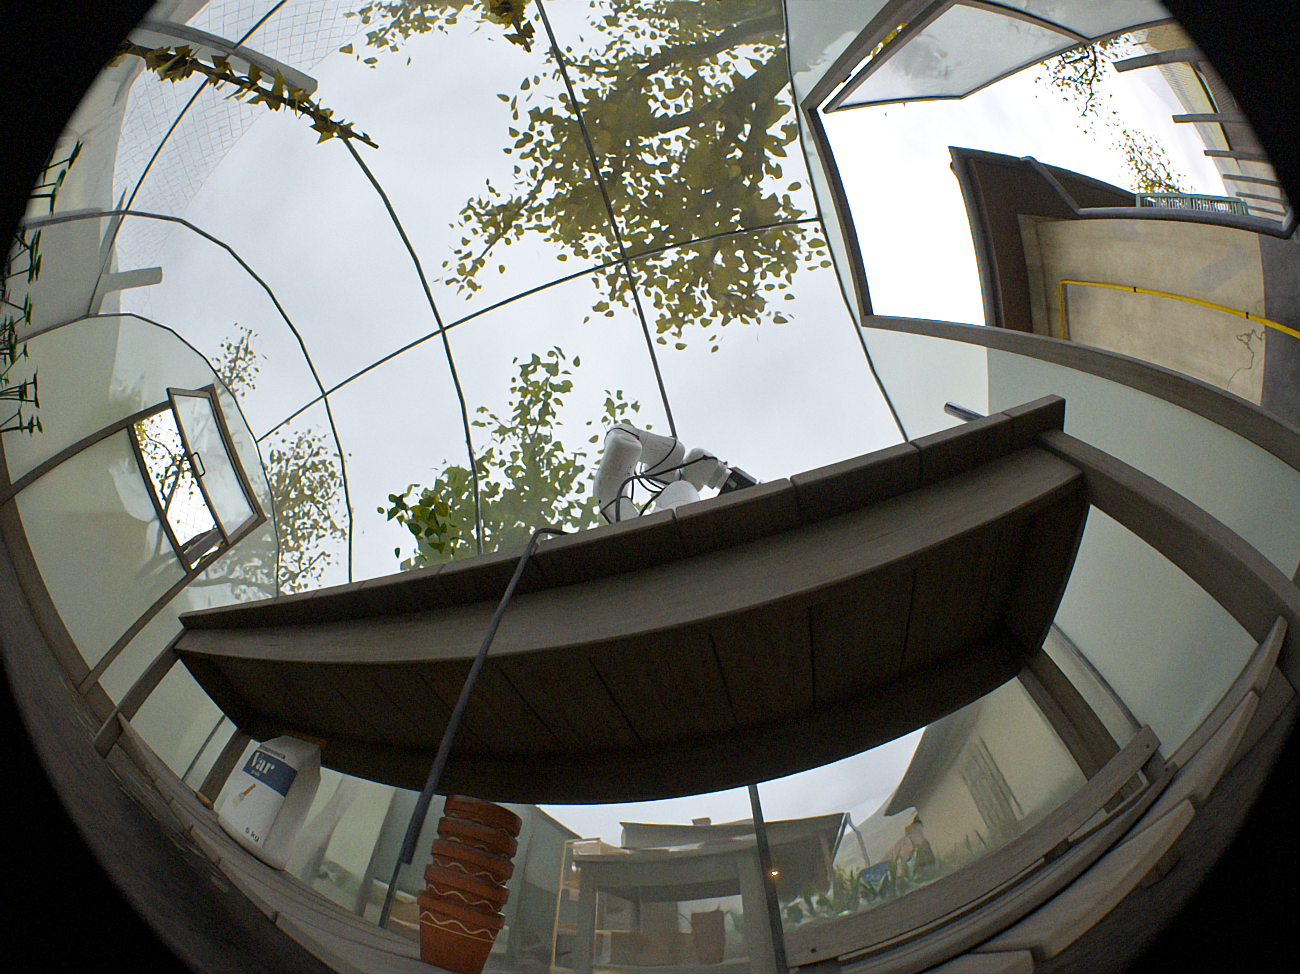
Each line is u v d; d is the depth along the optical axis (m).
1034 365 0.650
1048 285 2.018
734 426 1.577
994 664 0.527
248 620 0.569
